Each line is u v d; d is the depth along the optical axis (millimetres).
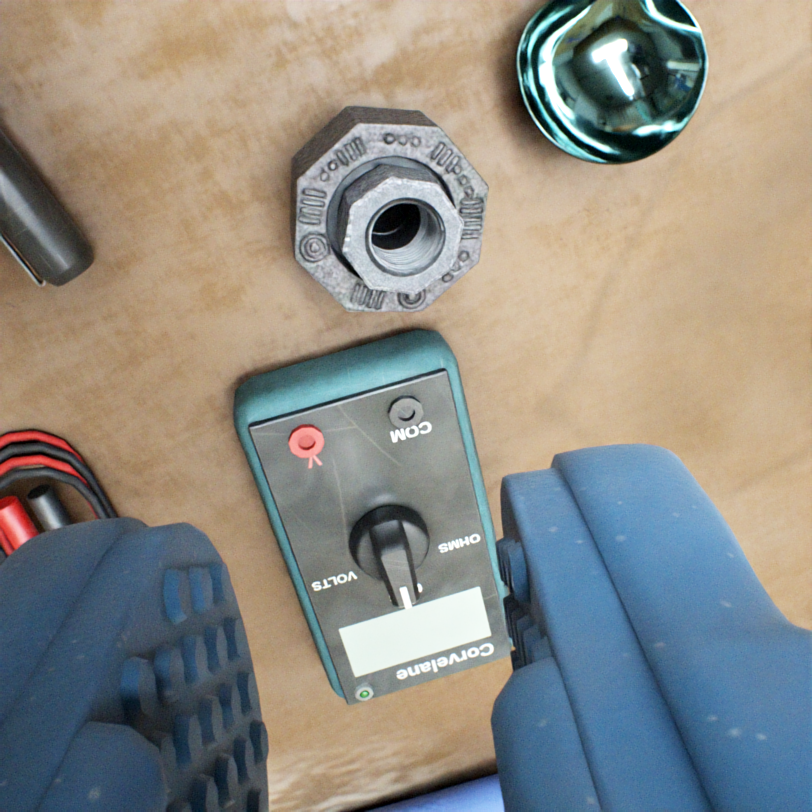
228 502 350
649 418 369
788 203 337
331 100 291
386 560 307
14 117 277
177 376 324
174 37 275
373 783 434
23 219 273
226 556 361
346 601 342
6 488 331
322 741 415
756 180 330
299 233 257
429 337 318
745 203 334
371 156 251
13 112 276
